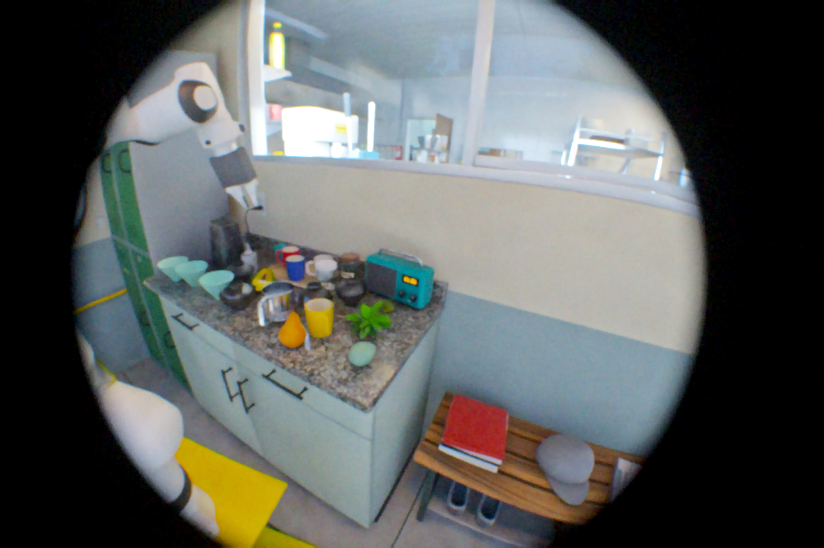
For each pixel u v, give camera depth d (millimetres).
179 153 1098
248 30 1105
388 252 1046
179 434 345
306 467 969
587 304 815
